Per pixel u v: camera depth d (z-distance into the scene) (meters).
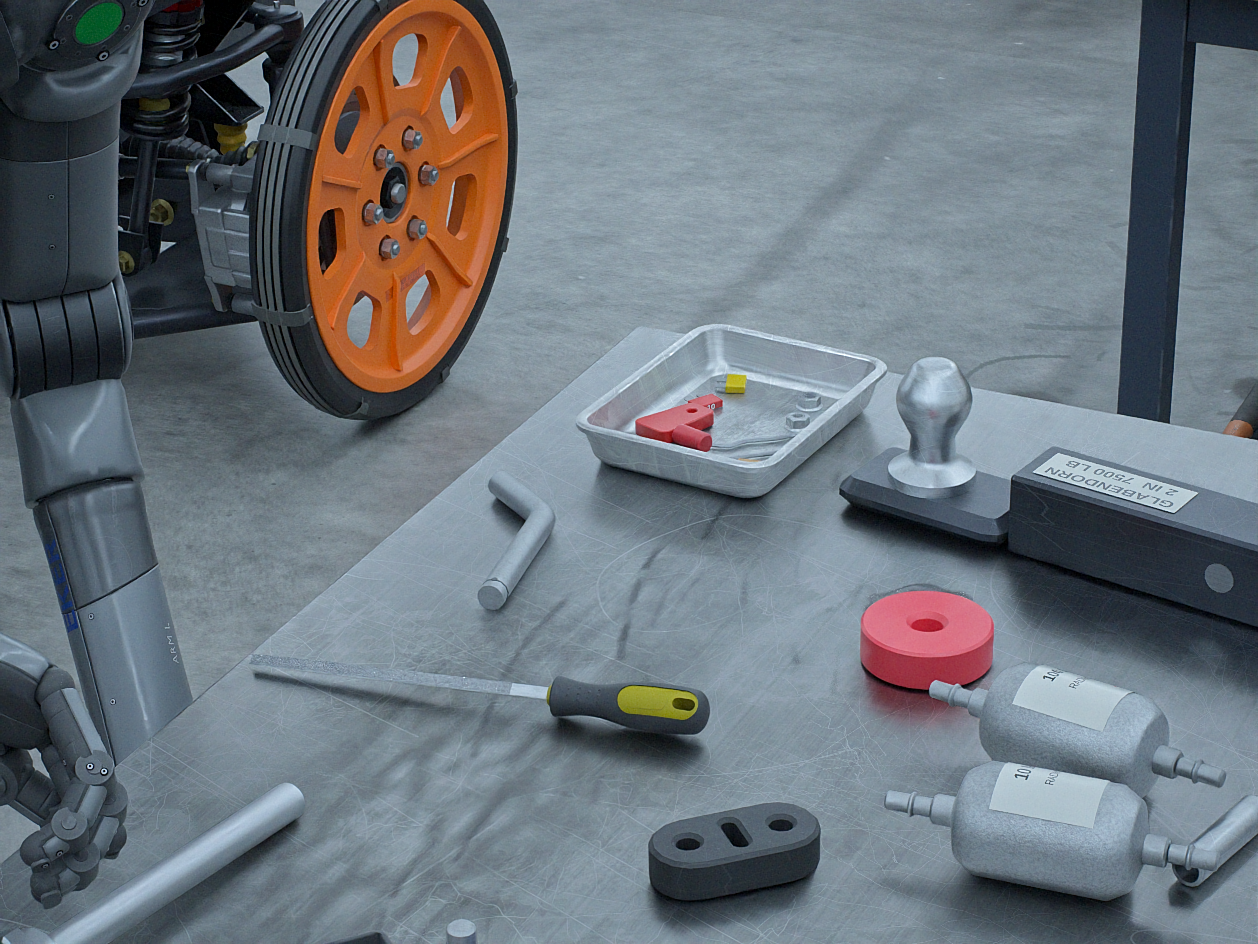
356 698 1.648
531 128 4.904
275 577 3.576
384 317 3.886
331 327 3.740
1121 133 4.848
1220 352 4.101
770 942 1.443
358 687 1.658
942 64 5.153
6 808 3.141
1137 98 2.974
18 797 1.383
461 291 4.047
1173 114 2.964
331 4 3.676
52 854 1.312
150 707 1.939
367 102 3.748
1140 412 3.112
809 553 1.787
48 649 3.432
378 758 1.593
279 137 3.604
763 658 1.680
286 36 3.817
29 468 1.962
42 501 1.972
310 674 1.671
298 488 3.780
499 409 3.974
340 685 1.660
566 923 1.459
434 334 4.005
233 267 3.798
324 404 3.794
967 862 1.469
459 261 4.037
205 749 1.603
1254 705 1.628
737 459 1.886
